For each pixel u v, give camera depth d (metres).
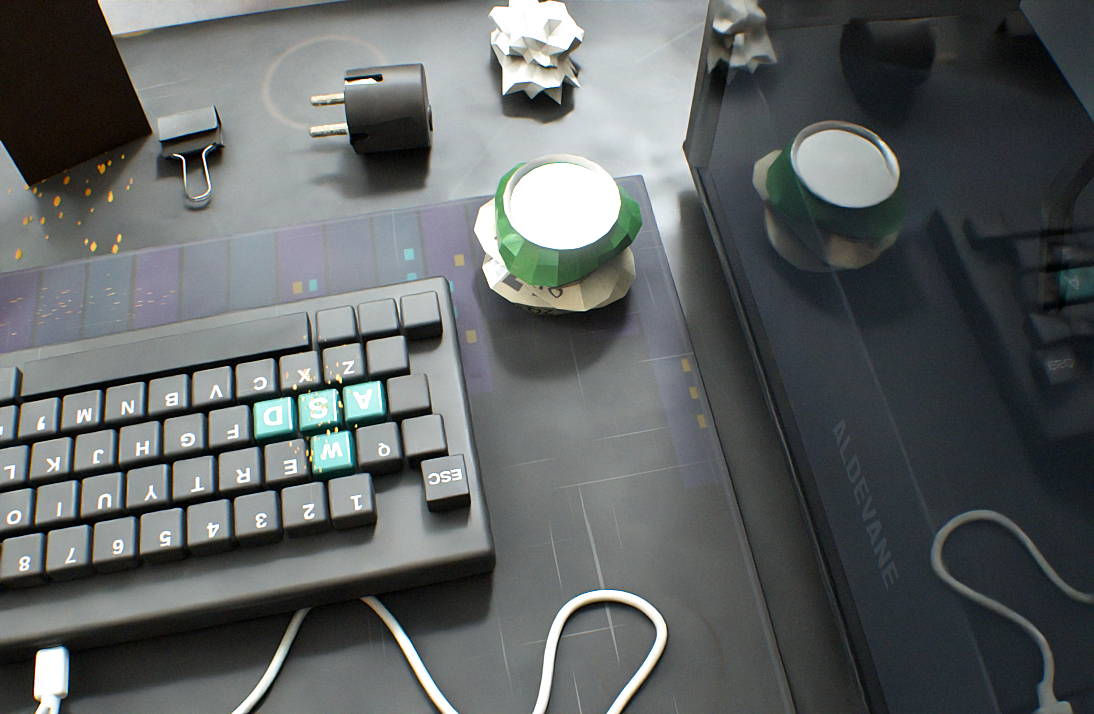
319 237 0.462
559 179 0.427
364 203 0.478
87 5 0.425
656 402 0.422
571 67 0.516
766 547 0.392
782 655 0.370
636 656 0.365
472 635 0.367
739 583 0.381
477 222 0.440
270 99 0.513
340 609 0.370
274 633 0.365
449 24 0.548
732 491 0.401
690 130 0.458
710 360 0.437
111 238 0.462
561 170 0.430
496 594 0.376
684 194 0.487
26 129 0.452
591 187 0.425
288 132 0.501
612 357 0.433
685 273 0.462
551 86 0.501
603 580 0.380
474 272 0.454
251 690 0.353
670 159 0.499
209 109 0.484
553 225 0.414
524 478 0.402
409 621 0.369
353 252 0.458
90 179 0.481
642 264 0.460
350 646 0.363
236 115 0.506
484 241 0.434
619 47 0.542
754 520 0.398
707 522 0.394
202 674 0.355
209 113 0.483
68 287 0.443
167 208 0.473
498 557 0.384
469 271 0.454
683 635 0.370
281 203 0.476
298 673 0.357
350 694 0.354
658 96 0.523
